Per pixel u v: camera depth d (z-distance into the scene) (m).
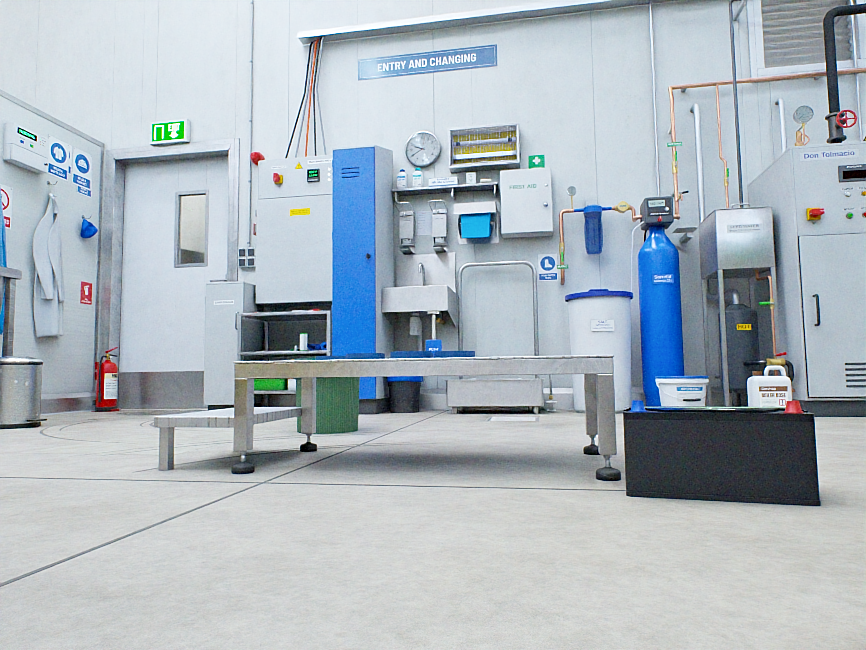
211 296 4.329
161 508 1.173
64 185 4.607
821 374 3.211
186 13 4.993
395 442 2.267
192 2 4.991
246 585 0.734
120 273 5.022
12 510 1.173
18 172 4.202
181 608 0.664
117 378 4.726
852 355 3.191
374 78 4.641
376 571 0.780
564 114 4.354
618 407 3.677
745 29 4.171
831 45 3.884
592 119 4.314
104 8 5.144
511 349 4.290
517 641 0.571
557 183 4.324
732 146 4.126
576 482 1.394
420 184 4.405
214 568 0.801
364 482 1.430
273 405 4.530
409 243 4.418
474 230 4.199
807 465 1.132
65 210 4.610
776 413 1.158
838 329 3.213
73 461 1.858
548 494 1.261
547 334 4.252
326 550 0.877
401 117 4.579
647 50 4.282
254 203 4.745
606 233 4.233
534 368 1.467
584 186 4.287
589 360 1.445
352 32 4.610
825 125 4.029
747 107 4.128
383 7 4.677
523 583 0.729
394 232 4.517
